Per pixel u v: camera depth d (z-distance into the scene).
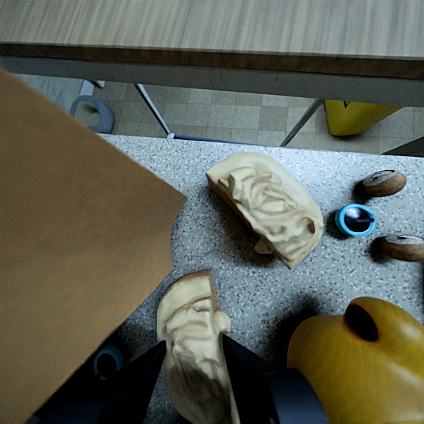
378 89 0.135
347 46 0.116
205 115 1.163
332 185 0.132
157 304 0.140
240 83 0.159
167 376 0.102
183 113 1.192
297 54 0.122
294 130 0.705
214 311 0.101
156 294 0.141
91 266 0.052
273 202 0.098
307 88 0.149
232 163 0.114
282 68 0.134
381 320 0.073
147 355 0.080
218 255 0.138
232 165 0.114
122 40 0.148
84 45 0.155
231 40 0.131
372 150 0.969
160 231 0.117
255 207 0.087
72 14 0.162
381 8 0.116
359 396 0.062
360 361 0.070
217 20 0.136
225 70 0.149
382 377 0.064
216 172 0.115
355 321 0.089
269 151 0.144
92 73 0.191
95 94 1.337
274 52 0.124
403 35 0.111
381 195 0.112
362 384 0.064
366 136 0.984
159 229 0.114
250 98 1.130
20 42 0.168
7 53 0.187
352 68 0.123
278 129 1.070
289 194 0.101
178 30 0.140
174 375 0.098
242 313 0.129
